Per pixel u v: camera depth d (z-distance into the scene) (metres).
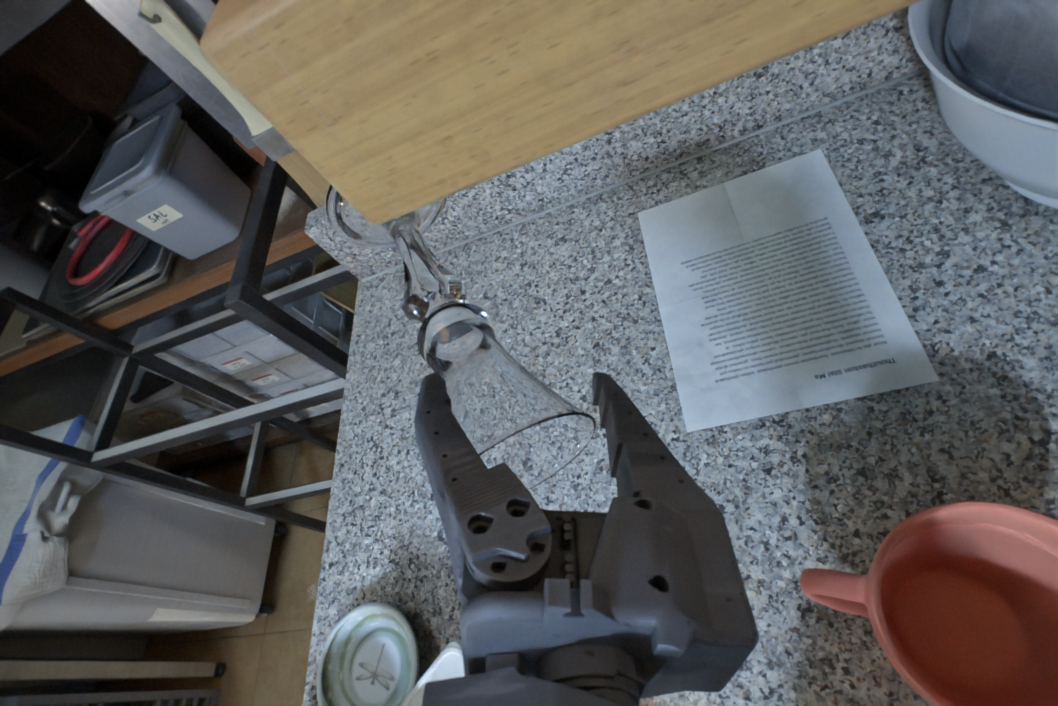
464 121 0.116
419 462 0.523
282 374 1.401
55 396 1.681
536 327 0.537
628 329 0.490
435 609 0.447
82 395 1.752
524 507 0.132
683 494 0.147
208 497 1.243
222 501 1.273
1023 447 0.332
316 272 1.157
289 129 0.116
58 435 1.139
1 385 1.564
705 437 0.417
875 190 0.450
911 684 0.233
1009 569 0.276
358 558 0.502
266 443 1.695
